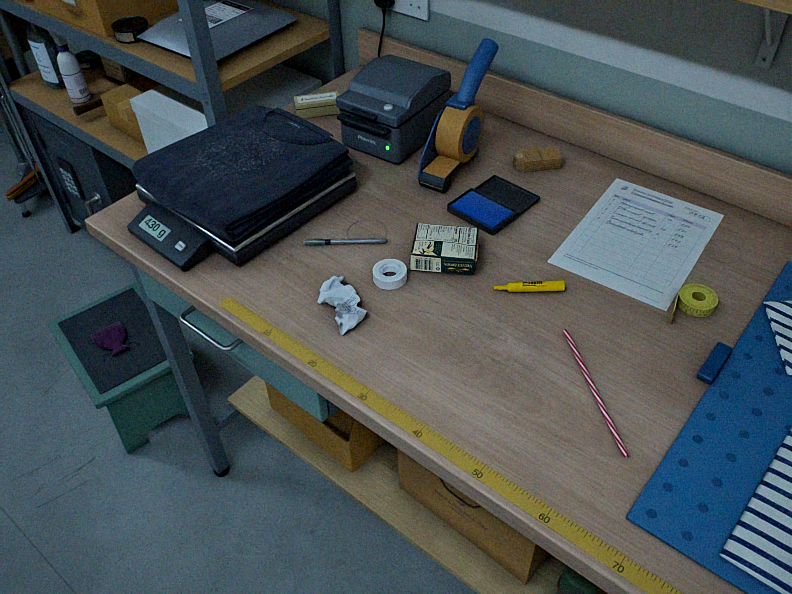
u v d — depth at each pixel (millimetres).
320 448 1738
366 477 1677
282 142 1299
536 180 1365
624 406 976
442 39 1545
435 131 1330
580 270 1177
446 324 1096
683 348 1049
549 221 1273
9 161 3100
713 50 1180
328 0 1650
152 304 1454
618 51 1293
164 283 1214
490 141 1468
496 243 1233
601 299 1128
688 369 1020
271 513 1852
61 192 2553
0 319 2392
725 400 973
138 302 2048
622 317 1098
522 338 1072
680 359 1034
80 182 2395
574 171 1384
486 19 1441
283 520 1837
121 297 2064
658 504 863
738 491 872
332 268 1196
